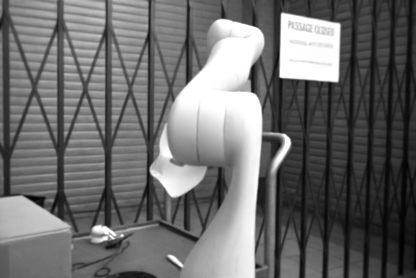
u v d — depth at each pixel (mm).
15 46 3456
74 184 3778
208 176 4558
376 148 3456
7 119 1304
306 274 2571
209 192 4574
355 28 2156
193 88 522
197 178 933
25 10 3482
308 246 3113
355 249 3059
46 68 3596
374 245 3158
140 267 959
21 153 3525
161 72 4187
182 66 4313
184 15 4296
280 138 999
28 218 793
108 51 1466
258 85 4476
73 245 1106
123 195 4038
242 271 461
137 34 4026
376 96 3448
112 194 1498
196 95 473
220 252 454
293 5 4275
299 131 4226
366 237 2296
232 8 4642
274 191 942
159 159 972
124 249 1054
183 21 4291
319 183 4001
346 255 2231
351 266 2718
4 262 670
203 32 4432
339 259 2844
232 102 456
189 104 461
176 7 4238
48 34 3590
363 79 3556
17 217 799
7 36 1291
